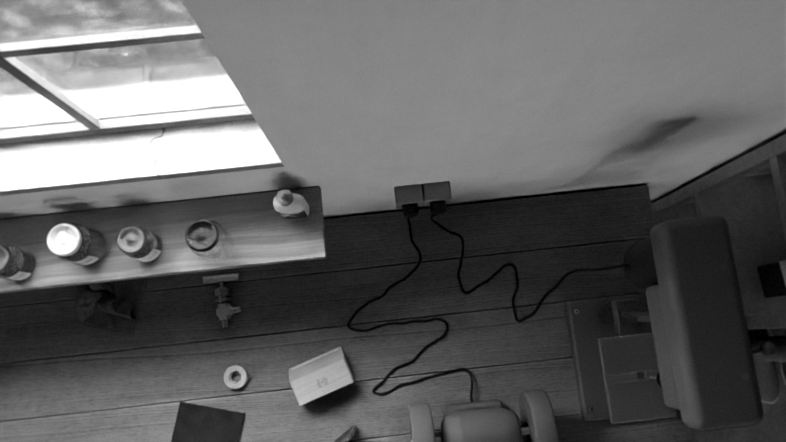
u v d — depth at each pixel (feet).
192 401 5.732
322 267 5.930
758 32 2.952
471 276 5.934
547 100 3.541
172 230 4.774
